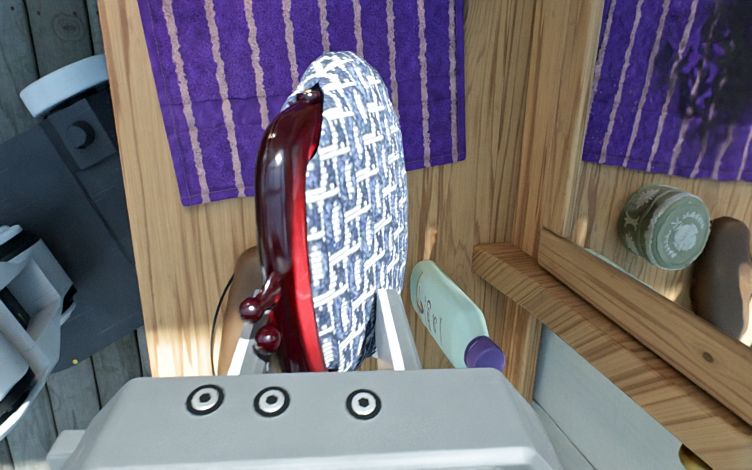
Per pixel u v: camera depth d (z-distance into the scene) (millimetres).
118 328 1074
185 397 97
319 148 137
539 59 452
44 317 774
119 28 356
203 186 404
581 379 468
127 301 1063
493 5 442
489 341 374
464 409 100
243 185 414
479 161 485
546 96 445
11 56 1006
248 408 96
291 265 131
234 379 103
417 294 475
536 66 457
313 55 401
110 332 1071
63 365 1060
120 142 379
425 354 535
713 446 261
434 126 454
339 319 154
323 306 148
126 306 1066
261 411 95
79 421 1279
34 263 814
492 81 464
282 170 125
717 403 269
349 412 96
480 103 466
